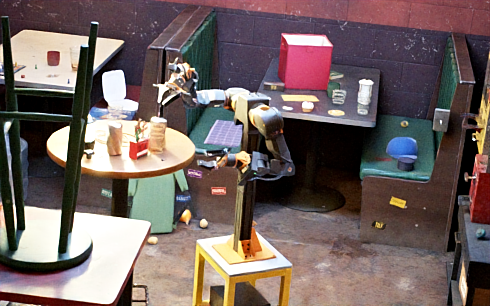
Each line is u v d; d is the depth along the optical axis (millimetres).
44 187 6510
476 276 4570
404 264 5871
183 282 5467
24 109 7367
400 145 6185
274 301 5348
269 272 4665
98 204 6280
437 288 5625
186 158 4261
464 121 5774
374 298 5462
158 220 5955
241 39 7002
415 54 6865
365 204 6030
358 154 7163
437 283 5681
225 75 7105
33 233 3421
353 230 6255
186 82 4429
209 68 6933
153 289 5370
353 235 6187
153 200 5899
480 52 6798
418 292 5564
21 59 6488
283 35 6469
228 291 4600
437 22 6772
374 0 6782
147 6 7017
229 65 7077
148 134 4333
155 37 7084
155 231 5975
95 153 4235
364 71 6835
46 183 6573
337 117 5879
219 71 7102
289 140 7200
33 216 3620
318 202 6562
